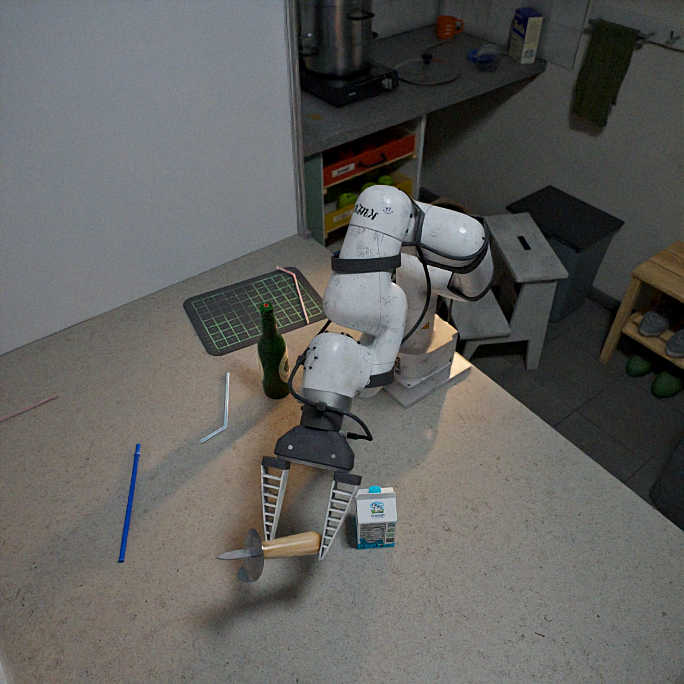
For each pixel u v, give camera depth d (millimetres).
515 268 2152
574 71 2395
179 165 1335
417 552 996
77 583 962
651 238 2438
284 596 945
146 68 1179
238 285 1496
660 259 2239
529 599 939
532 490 1078
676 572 969
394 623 915
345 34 2084
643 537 1012
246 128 1384
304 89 2272
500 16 2544
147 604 938
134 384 1266
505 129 2781
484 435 1166
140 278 1436
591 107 2311
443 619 919
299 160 1501
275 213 1574
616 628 908
